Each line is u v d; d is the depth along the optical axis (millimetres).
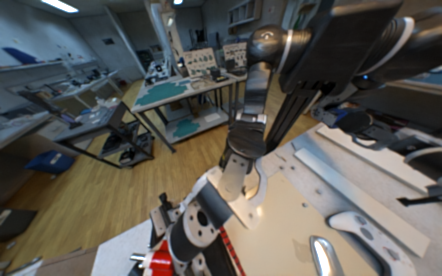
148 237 299
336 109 315
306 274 218
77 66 3025
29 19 2213
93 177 1319
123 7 3389
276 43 209
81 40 3616
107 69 4212
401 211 269
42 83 1976
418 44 145
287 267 229
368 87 230
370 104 1430
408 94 1136
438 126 1042
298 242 255
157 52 5034
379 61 175
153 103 868
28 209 1094
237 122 215
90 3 2765
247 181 389
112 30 3964
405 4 964
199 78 1259
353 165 378
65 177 1367
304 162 399
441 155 144
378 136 209
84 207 1054
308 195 329
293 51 209
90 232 890
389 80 193
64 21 3178
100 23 3721
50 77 2156
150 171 1297
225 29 3721
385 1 130
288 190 346
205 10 4377
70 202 1107
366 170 359
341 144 434
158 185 1153
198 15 4795
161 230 141
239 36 3185
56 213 1035
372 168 361
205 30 5018
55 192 1216
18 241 886
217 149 1436
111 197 1105
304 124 1588
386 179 329
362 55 171
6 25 1801
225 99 2506
